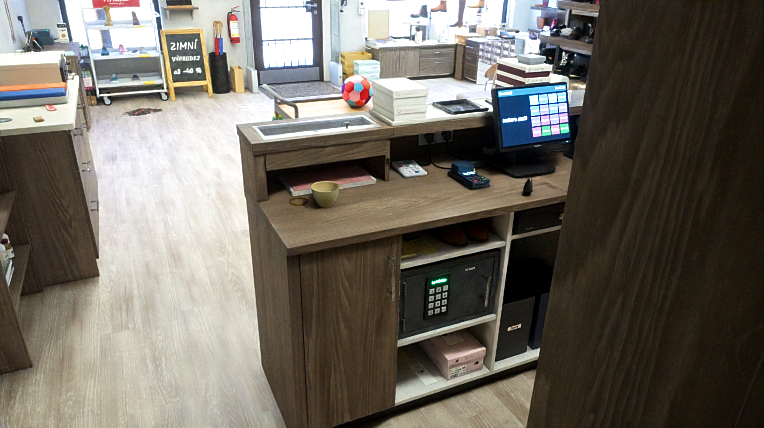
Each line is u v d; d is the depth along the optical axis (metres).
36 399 2.344
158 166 4.866
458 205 2.004
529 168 2.305
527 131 2.218
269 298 2.099
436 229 2.160
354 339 1.976
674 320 0.557
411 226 1.862
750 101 0.454
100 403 2.330
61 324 2.811
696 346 0.539
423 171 2.268
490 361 2.383
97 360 2.571
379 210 1.954
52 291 3.079
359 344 1.995
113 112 6.429
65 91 3.281
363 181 2.159
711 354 0.525
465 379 2.354
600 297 0.644
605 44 0.578
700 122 0.497
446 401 2.373
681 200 0.527
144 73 7.057
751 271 0.477
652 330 0.584
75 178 2.965
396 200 2.036
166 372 2.506
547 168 2.309
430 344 2.420
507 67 2.395
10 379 2.449
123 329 2.783
